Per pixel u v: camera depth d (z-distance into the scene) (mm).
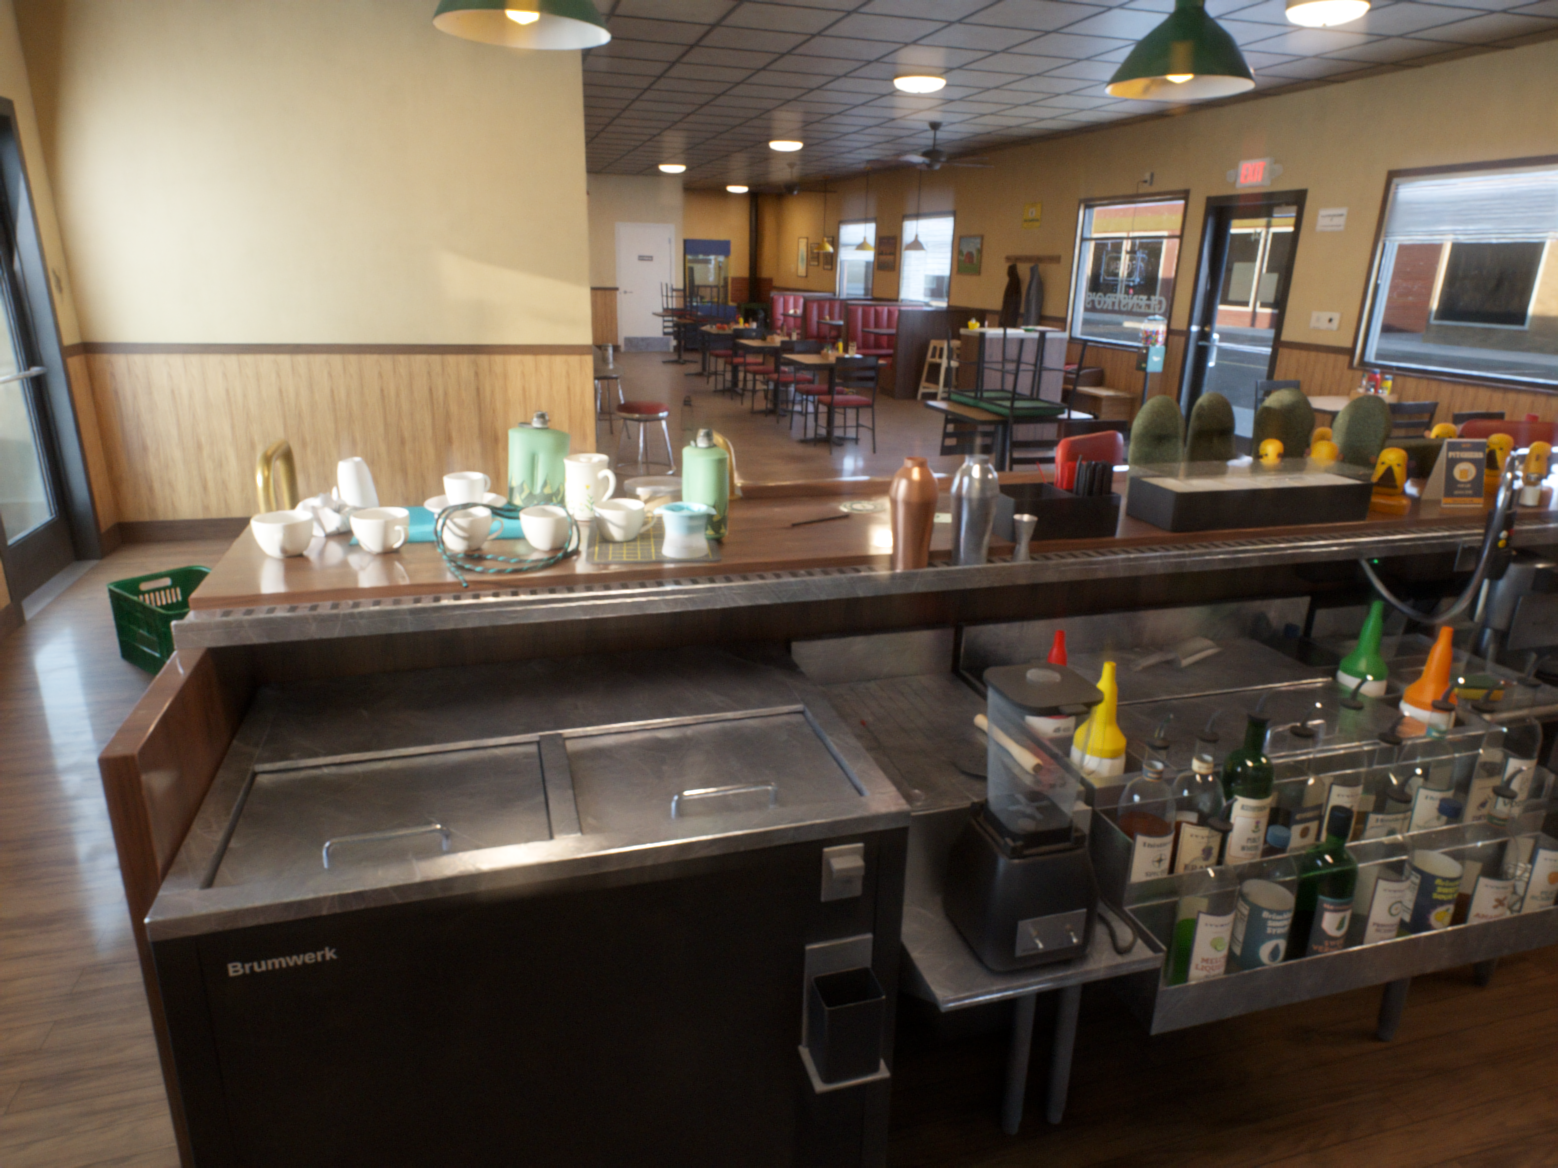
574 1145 1378
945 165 12796
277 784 1415
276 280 5273
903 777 1638
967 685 2058
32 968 2255
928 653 2050
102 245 5008
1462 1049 2126
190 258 5132
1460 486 2300
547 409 5882
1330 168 7138
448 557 1688
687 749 1544
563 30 1690
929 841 1565
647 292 16914
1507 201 5964
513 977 1267
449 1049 1272
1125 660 2133
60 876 2580
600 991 1313
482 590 1619
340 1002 1207
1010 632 2095
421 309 5519
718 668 1814
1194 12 1865
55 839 2738
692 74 7229
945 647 2058
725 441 2200
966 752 1711
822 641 1968
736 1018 1394
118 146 4906
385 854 1257
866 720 1845
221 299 5227
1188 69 1813
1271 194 7661
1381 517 2180
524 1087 1324
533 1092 1330
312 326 5388
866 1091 1510
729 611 1924
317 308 5369
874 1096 1518
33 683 3694
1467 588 1999
